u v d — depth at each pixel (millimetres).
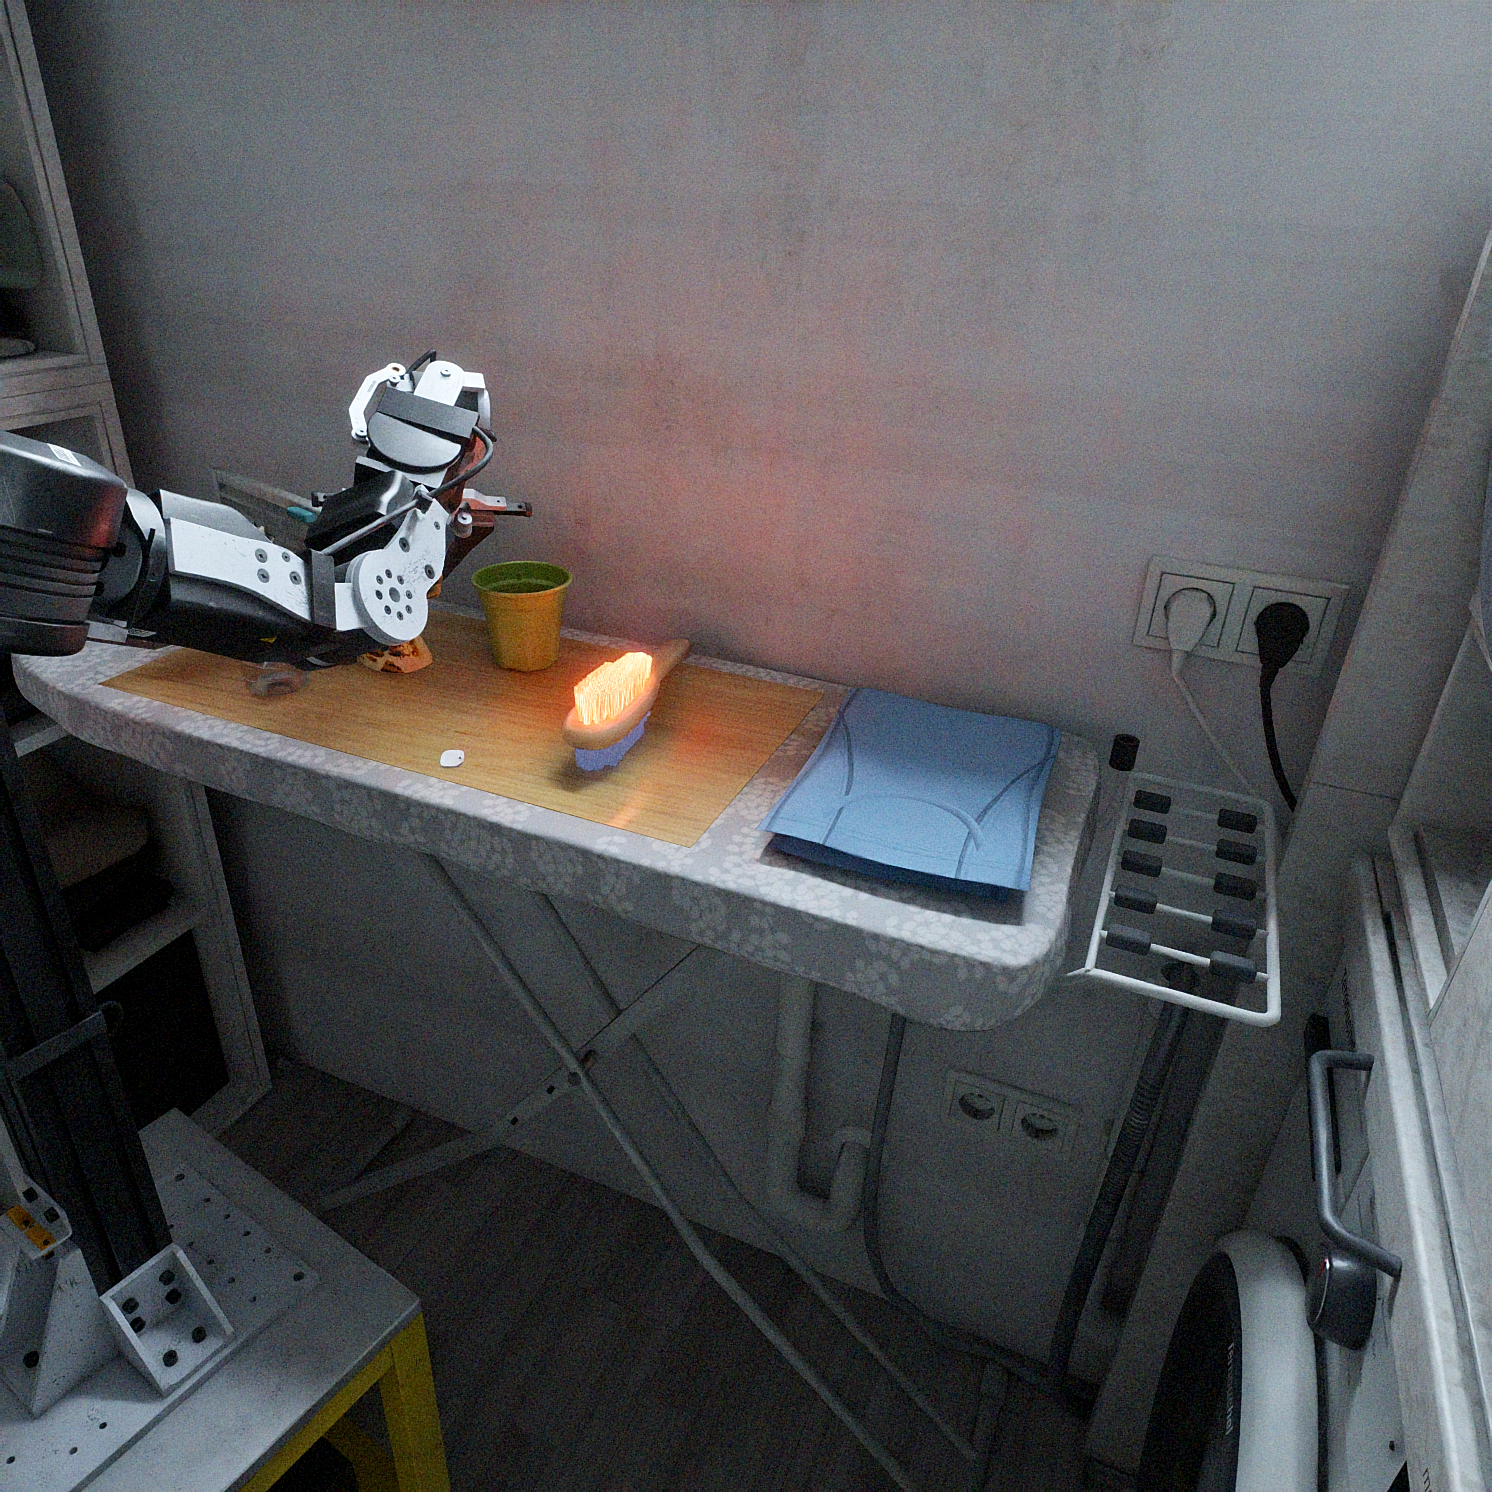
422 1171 1365
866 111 844
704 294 958
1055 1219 1260
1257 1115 975
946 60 808
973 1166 1276
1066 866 769
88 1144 771
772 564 1045
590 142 941
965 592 979
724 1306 1423
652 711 962
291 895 1590
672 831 788
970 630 992
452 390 781
